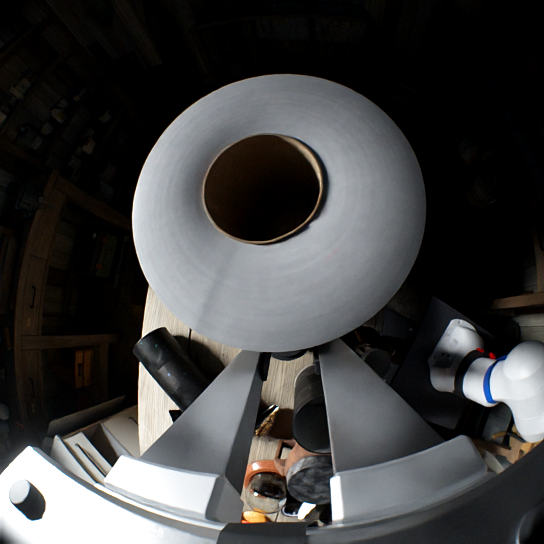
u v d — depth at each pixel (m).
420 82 1.272
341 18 0.712
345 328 0.073
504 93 0.473
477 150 0.896
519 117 0.441
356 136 0.071
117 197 1.508
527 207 0.511
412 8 0.584
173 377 0.400
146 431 0.481
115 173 1.519
